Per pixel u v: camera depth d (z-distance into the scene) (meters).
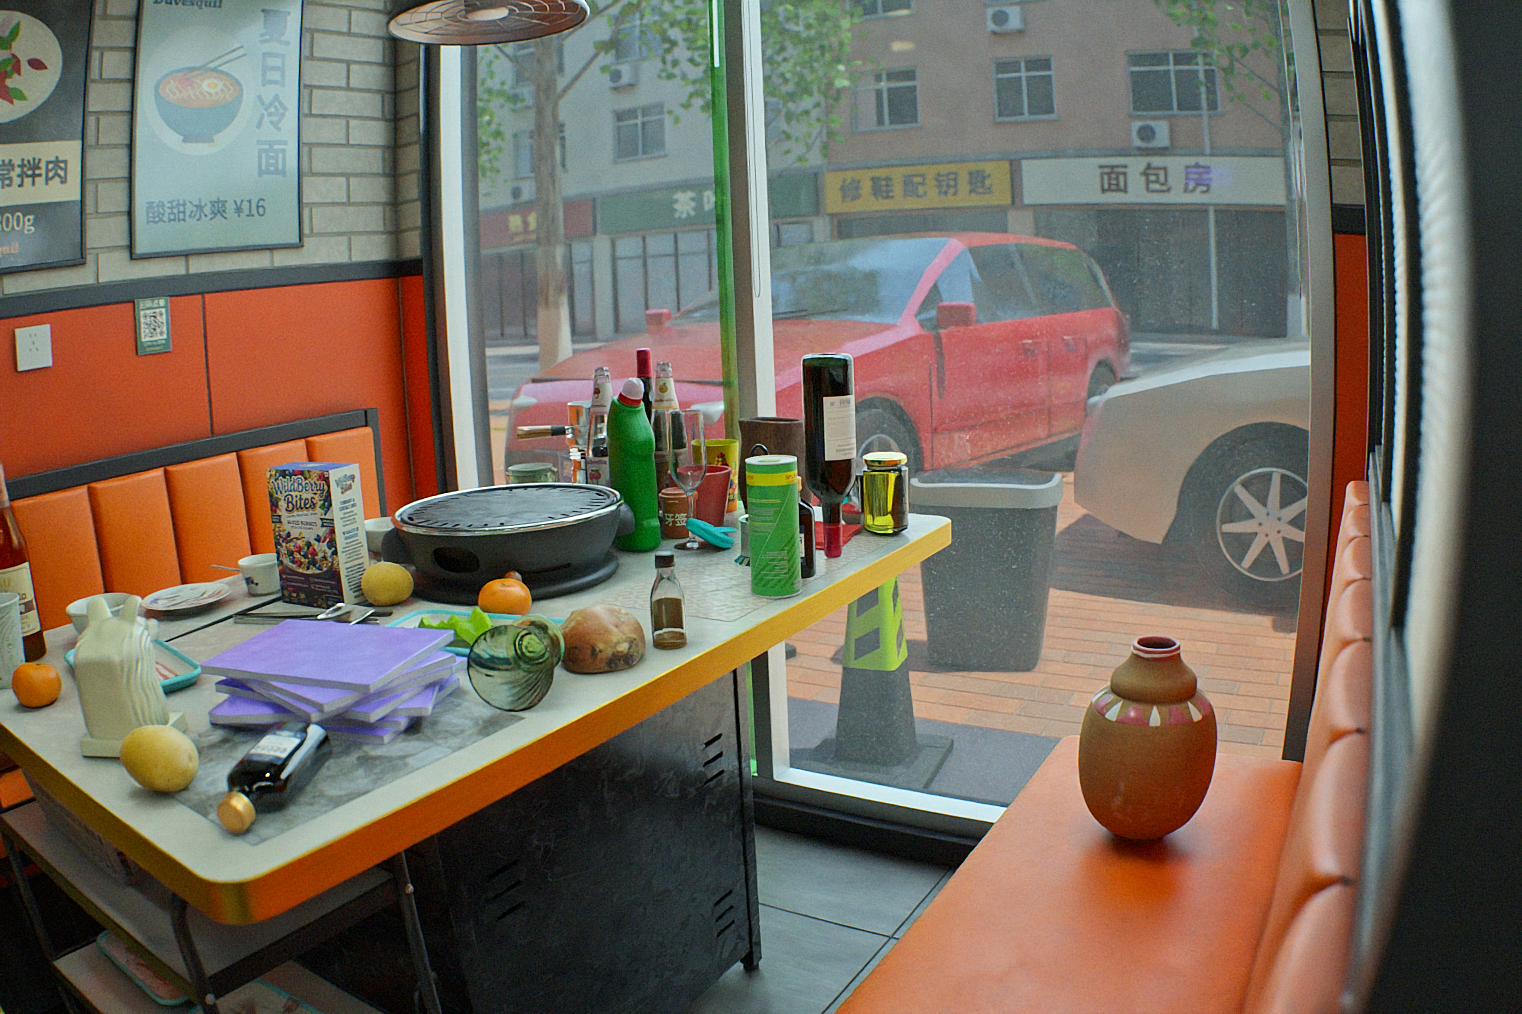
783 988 1.732
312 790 0.861
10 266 1.661
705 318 5.684
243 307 2.204
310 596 1.437
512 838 1.253
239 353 2.210
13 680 1.003
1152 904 1.133
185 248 2.039
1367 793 0.470
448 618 1.344
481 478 2.795
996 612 3.185
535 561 1.440
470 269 2.690
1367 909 0.329
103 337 1.890
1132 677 1.236
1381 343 1.285
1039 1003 0.979
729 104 2.070
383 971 1.284
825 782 2.316
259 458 2.185
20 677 1.000
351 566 1.421
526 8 1.522
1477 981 0.189
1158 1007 0.946
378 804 0.843
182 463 2.026
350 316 2.484
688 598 1.439
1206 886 1.155
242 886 0.703
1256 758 1.505
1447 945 0.193
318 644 1.064
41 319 1.749
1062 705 2.944
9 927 1.535
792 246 6.184
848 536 1.728
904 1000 1.012
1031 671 3.224
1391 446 0.940
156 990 1.145
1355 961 0.314
